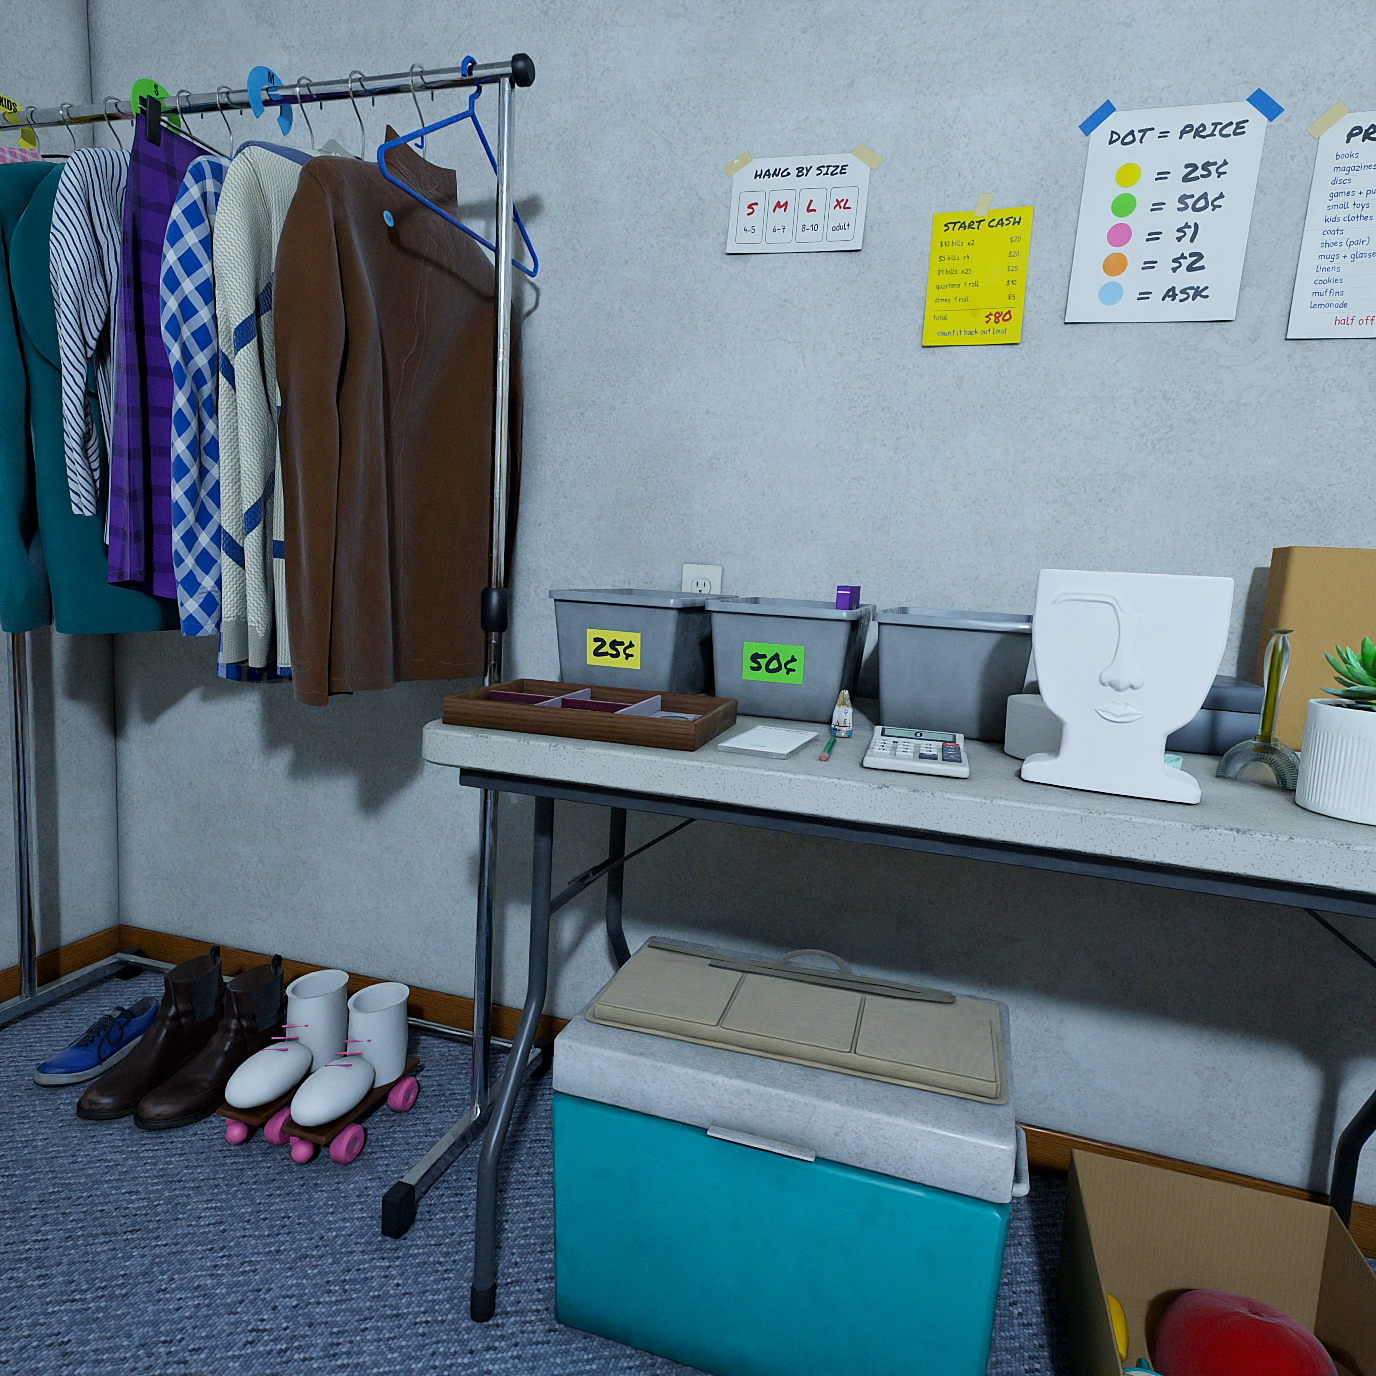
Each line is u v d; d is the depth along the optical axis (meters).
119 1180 1.352
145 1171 1.372
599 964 1.693
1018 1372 1.112
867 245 1.415
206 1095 1.504
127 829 2.011
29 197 1.346
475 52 1.575
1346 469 1.259
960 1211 0.955
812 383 1.462
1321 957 1.332
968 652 1.111
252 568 1.190
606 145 1.523
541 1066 1.652
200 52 1.740
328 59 1.661
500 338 1.303
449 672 1.473
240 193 1.136
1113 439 1.340
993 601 1.414
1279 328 1.265
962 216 1.369
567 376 1.587
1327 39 1.217
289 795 1.869
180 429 1.194
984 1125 0.964
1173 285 1.296
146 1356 1.071
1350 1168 1.268
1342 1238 1.121
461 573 1.476
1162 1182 1.206
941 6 1.349
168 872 1.989
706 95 1.465
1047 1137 1.466
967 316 1.380
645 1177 1.067
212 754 1.918
